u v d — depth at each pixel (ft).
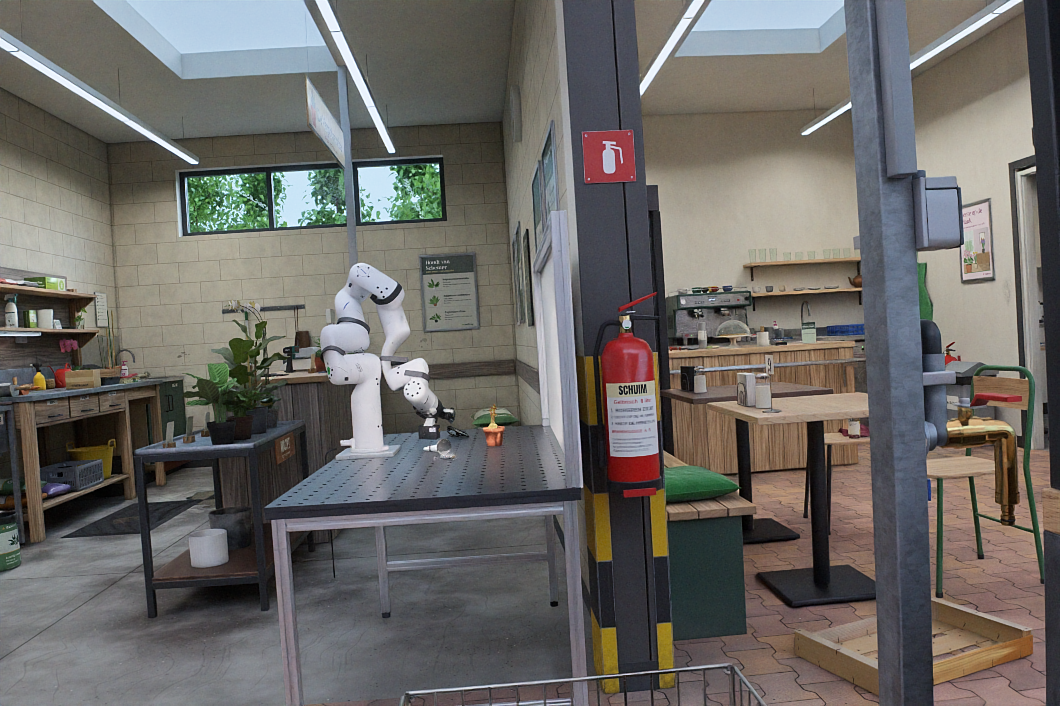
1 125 19.874
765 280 27.396
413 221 26.960
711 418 19.195
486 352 26.857
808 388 13.058
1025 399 10.321
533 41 13.260
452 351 26.787
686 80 23.419
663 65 21.956
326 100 23.197
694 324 26.046
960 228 2.987
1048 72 2.333
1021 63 19.302
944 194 2.975
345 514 6.149
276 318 26.406
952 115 22.379
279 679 8.813
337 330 8.683
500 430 8.876
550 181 11.709
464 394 26.841
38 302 21.077
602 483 7.939
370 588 12.035
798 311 27.490
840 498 16.066
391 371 8.909
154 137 21.330
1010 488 3.126
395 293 8.906
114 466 21.390
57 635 10.556
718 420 19.207
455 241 26.718
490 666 8.876
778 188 27.359
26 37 16.989
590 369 7.909
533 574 12.275
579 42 7.852
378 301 8.983
